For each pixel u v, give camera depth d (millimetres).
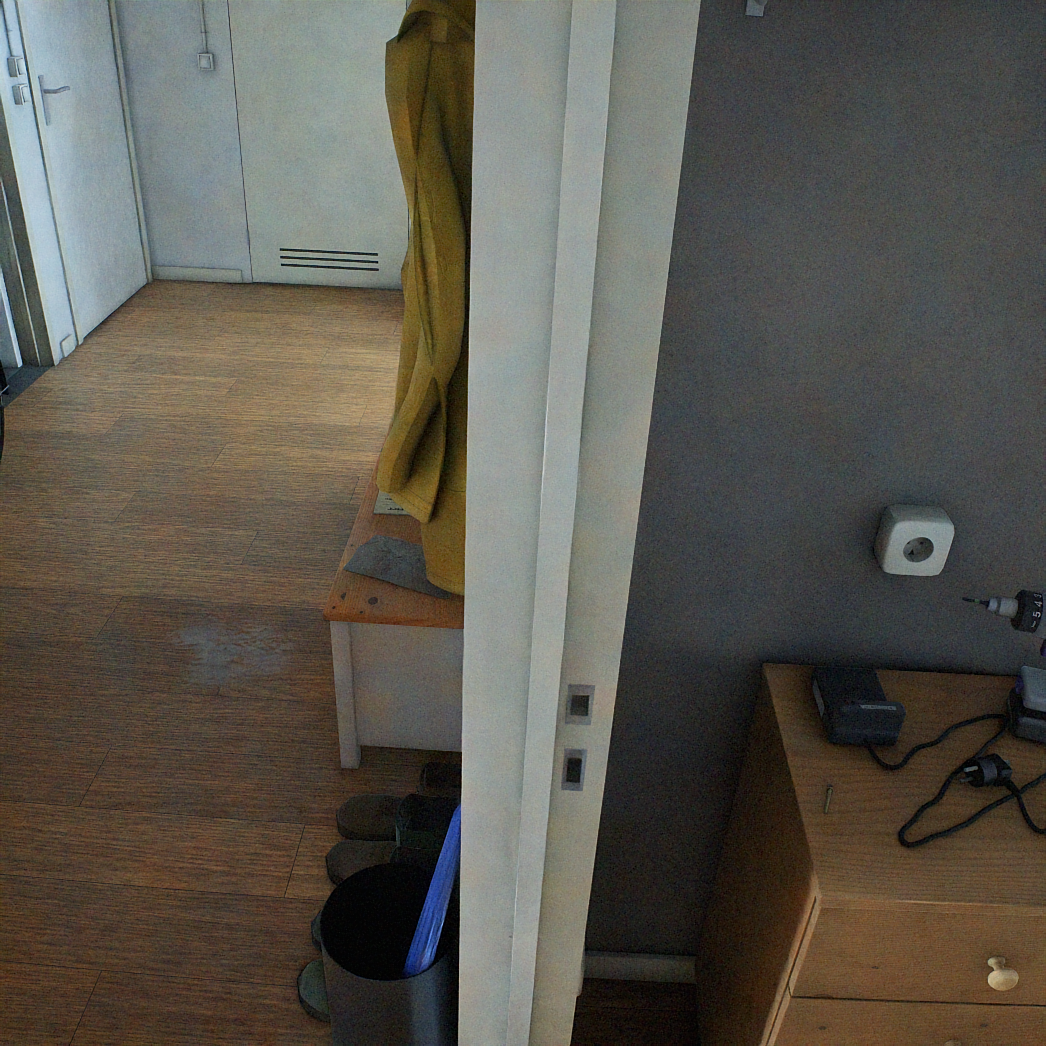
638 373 754
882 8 986
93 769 2219
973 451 1247
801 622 1400
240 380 4066
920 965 1135
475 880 1074
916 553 1300
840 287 1143
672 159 670
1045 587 1353
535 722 930
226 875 1996
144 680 2484
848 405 1221
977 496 1282
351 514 3213
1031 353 1175
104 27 4334
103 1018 1717
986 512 1294
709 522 1318
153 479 3344
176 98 4637
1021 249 1110
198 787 2193
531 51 637
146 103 4653
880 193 1084
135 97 4640
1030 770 1247
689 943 1796
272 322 4644
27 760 2230
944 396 1209
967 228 1100
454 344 1300
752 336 1179
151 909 1916
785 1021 1203
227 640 2636
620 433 782
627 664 1452
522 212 693
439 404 1394
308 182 4829
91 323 4443
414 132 1189
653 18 624
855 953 1126
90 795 2154
